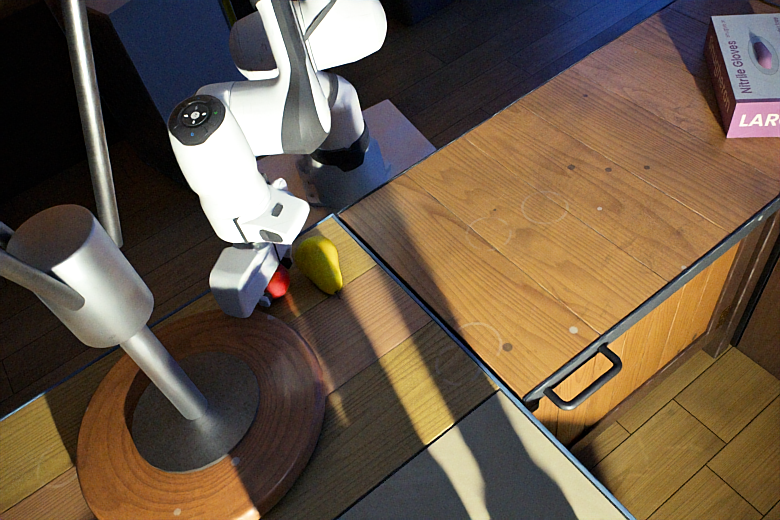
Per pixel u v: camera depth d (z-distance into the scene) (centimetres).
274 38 79.9
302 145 82.8
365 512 77.7
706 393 188.7
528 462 78.4
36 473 87.9
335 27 100.7
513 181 108.2
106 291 61.7
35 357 236.3
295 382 86.4
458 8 338.4
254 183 81.6
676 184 102.2
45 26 263.8
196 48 240.0
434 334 91.7
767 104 100.7
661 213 99.0
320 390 85.5
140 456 83.2
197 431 83.5
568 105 118.0
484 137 116.2
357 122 116.4
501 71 299.6
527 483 76.8
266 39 100.7
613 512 73.4
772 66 105.4
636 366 157.8
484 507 75.9
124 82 241.6
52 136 291.2
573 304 91.3
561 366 85.6
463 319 92.5
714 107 111.7
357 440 83.5
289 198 85.8
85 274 59.2
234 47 102.3
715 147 106.0
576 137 112.4
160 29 225.9
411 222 106.0
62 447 89.8
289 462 79.5
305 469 82.2
